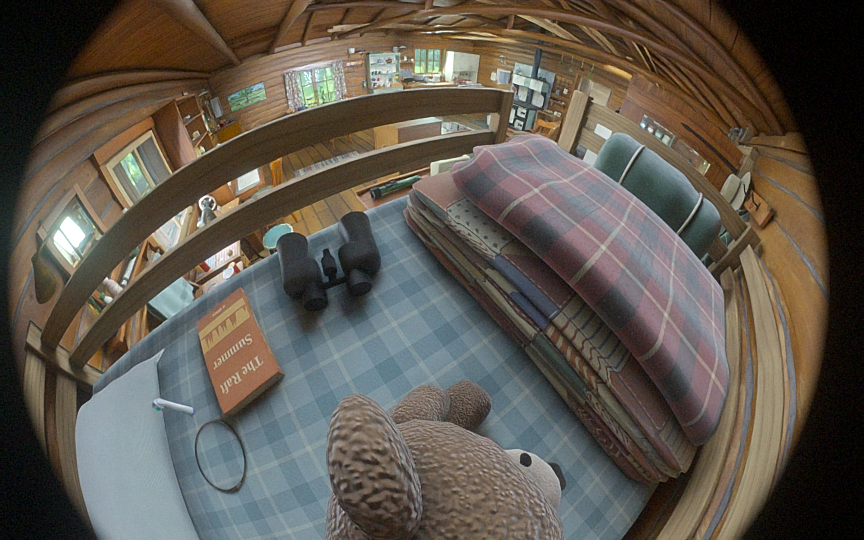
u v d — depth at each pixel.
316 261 0.342
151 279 0.257
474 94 0.410
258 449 0.206
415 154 0.466
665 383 0.139
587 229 0.239
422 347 0.299
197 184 0.240
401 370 0.281
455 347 0.300
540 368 0.262
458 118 5.073
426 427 0.078
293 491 0.182
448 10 1.229
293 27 1.981
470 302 0.341
